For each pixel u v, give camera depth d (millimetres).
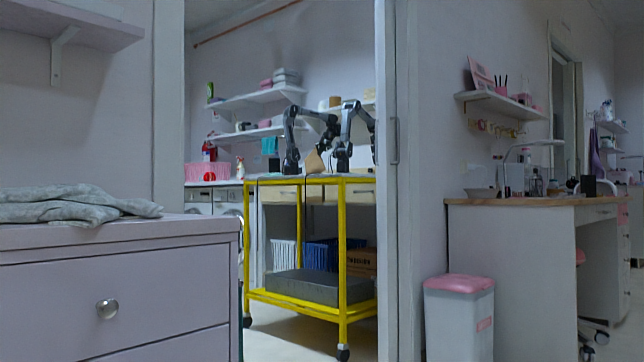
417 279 1927
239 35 4478
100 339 583
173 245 661
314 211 3726
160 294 646
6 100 840
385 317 1888
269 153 3761
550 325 1820
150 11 1058
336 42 3584
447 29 2220
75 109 930
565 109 4465
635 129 5563
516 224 1918
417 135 1954
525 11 3132
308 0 3810
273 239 3336
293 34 3933
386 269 1887
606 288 2516
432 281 1856
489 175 2581
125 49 1011
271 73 4131
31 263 528
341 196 2037
